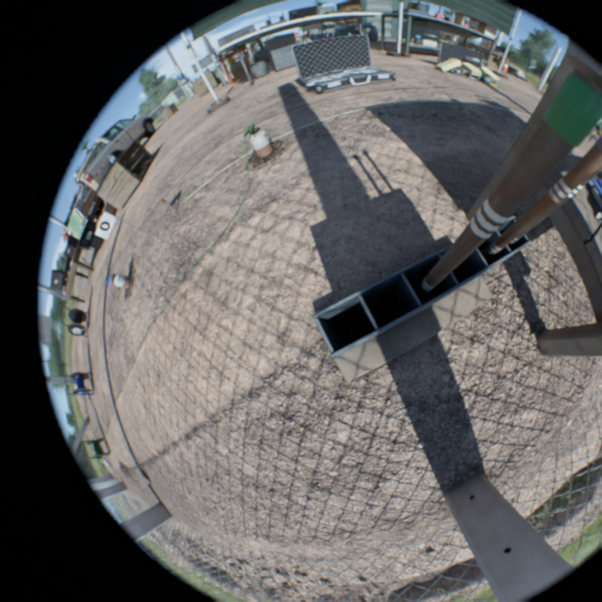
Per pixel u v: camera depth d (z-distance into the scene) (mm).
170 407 359
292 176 484
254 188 482
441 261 123
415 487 333
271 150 504
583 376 361
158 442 321
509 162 228
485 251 194
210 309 415
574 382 361
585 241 198
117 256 496
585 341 221
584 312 399
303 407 375
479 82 780
